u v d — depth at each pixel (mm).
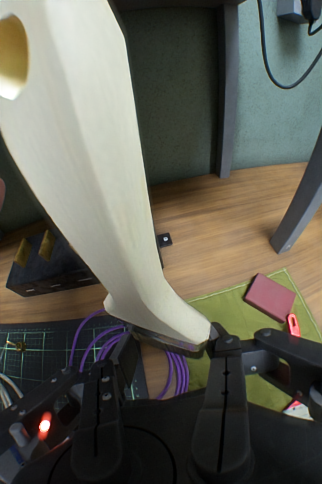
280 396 131
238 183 400
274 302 197
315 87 260
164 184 432
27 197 364
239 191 379
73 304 250
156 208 374
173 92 271
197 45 200
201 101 293
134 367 92
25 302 258
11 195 342
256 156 425
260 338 63
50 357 191
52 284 242
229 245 288
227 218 329
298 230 211
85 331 217
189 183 421
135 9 135
